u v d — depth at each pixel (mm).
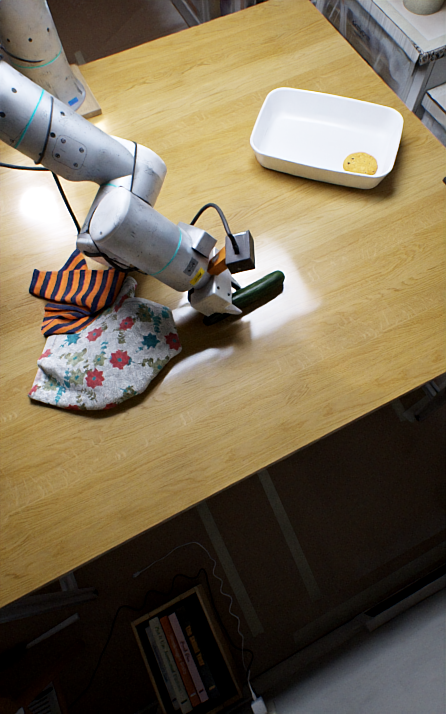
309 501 1706
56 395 908
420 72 1348
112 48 2678
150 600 1590
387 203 1095
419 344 955
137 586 1607
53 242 1065
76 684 1503
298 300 998
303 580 1606
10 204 1109
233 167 1144
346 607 1572
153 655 1447
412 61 1351
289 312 988
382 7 1344
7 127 734
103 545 816
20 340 971
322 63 1282
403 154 1152
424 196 1101
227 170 1141
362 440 1789
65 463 872
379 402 908
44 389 914
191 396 918
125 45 2686
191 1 2566
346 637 1427
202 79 1265
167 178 1134
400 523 1673
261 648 1532
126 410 909
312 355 949
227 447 879
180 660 1355
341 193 1108
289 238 1061
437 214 1080
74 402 893
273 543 1654
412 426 1808
